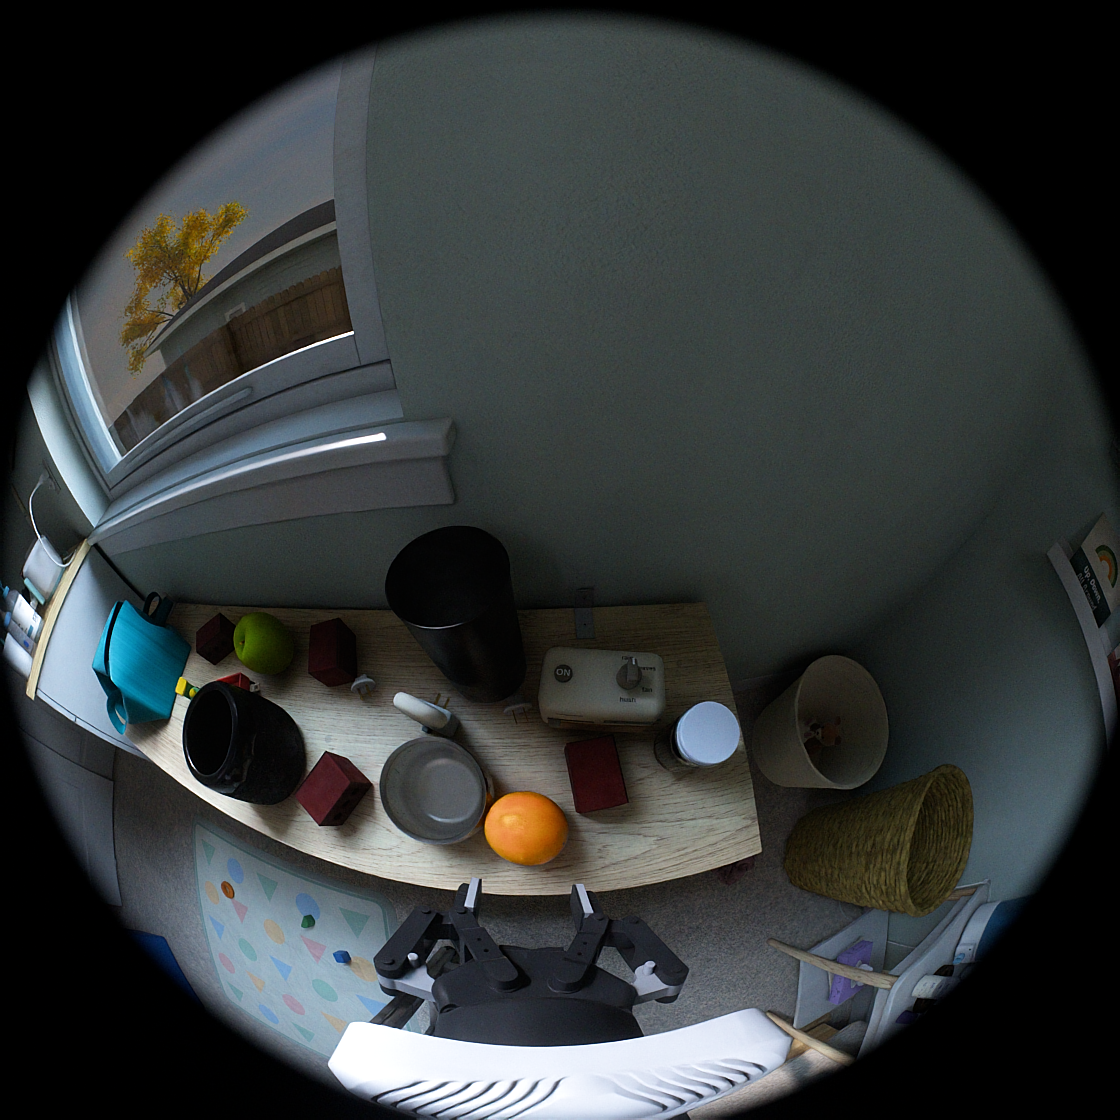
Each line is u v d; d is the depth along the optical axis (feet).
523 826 0.738
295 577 1.288
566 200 0.376
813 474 0.986
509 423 0.836
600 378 0.745
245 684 1.013
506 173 0.308
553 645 1.387
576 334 0.648
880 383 0.642
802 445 0.889
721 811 0.943
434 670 1.285
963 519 1.150
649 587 1.511
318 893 1.518
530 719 1.184
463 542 0.942
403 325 0.575
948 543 1.367
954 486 0.940
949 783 0.987
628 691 0.992
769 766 2.461
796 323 0.566
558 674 1.009
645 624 1.464
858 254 0.333
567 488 1.033
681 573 1.438
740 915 1.659
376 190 0.273
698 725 0.848
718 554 1.343
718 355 0.679
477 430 0.843
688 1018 0.825
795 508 1.128
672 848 0.867
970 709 1.134
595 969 0.228
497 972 0.194
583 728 1.112
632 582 1.470
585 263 0.504
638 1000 0.166
